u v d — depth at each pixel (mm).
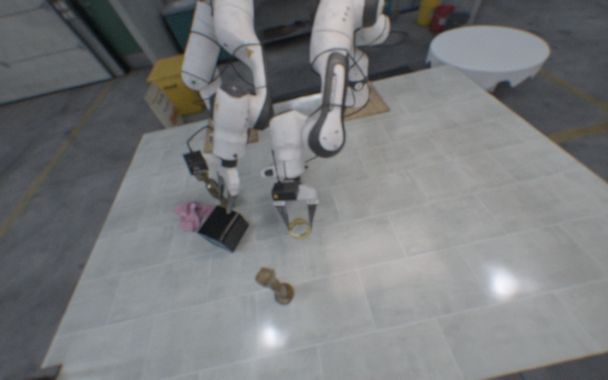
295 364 565
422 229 730
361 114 1105
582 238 648
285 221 708
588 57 2495
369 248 716
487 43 2222
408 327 579
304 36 4000
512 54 2044
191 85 859
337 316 616
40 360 1412
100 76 3949
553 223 684
